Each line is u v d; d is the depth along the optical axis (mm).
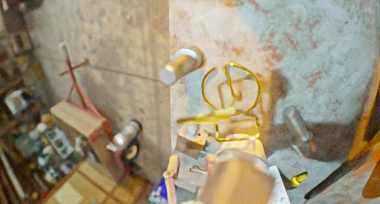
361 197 151
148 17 1087
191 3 147
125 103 1848
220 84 188
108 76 1711
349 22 82
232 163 50
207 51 172
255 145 191
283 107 163
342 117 128
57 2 1402
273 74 150
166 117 1645
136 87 1594
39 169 6208
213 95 202
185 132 235
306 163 186
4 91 4140
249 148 182
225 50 161
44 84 3137
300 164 192
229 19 140
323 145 158
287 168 209
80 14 1359
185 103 232
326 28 98
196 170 306
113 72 1630
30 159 5681
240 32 143
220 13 141
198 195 348
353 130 125
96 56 1614
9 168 2614
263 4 117
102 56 1568
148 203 3968
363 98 104
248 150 178
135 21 1154
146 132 1996
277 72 146
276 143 195
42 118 4128
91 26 1390
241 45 150
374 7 60
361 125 116
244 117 198
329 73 116
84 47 1626
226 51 162
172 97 237
